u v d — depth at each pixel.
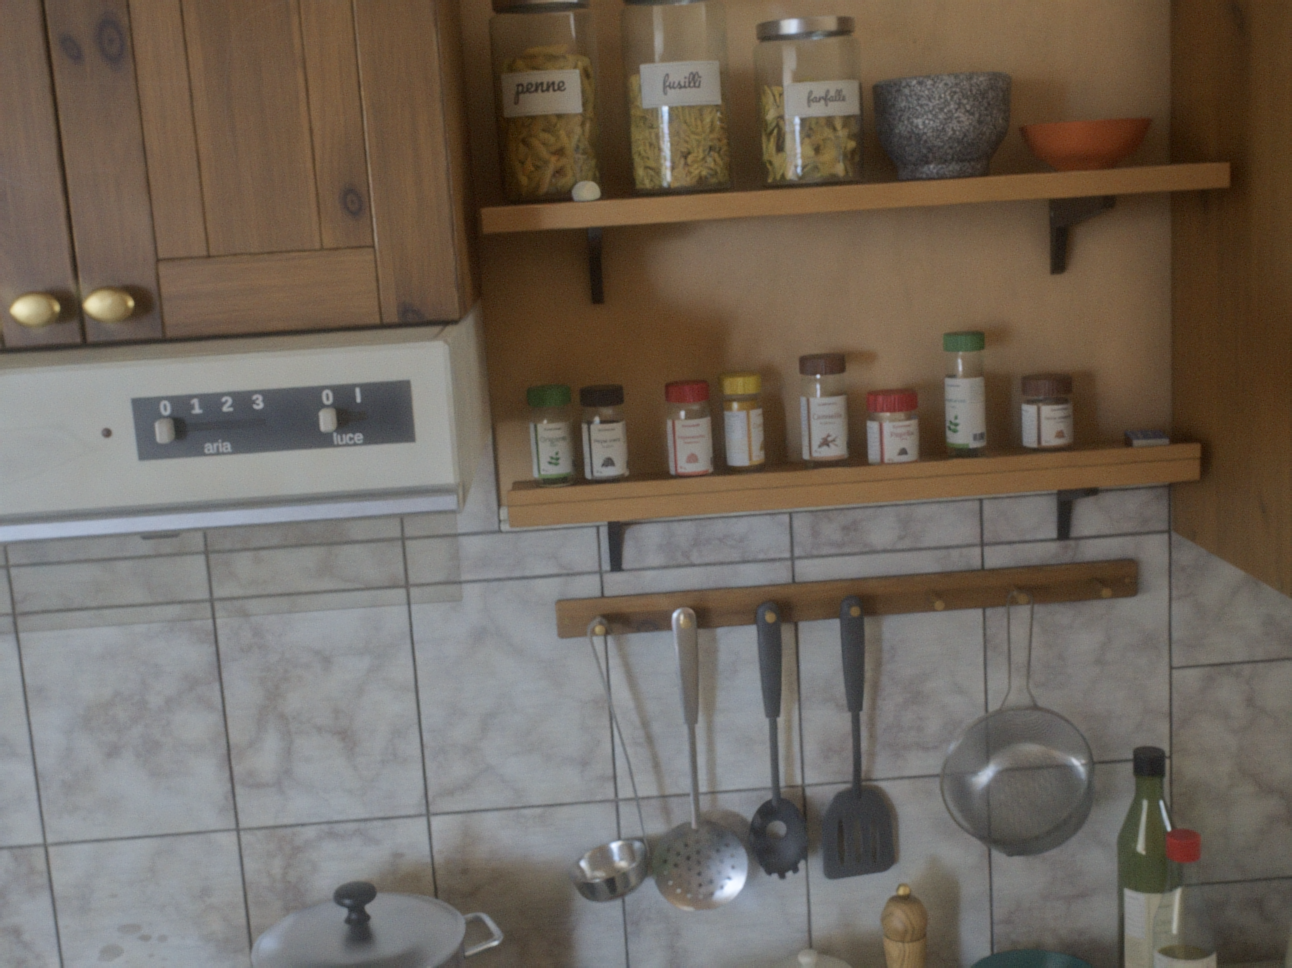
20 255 1.278
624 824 1.729
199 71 1.263
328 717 1.690
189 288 1.290
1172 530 1.702
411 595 1.672
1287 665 1.739
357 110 1.275
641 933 1.752
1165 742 1.746
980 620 1.710
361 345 1.176
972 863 1.758
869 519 1.685
